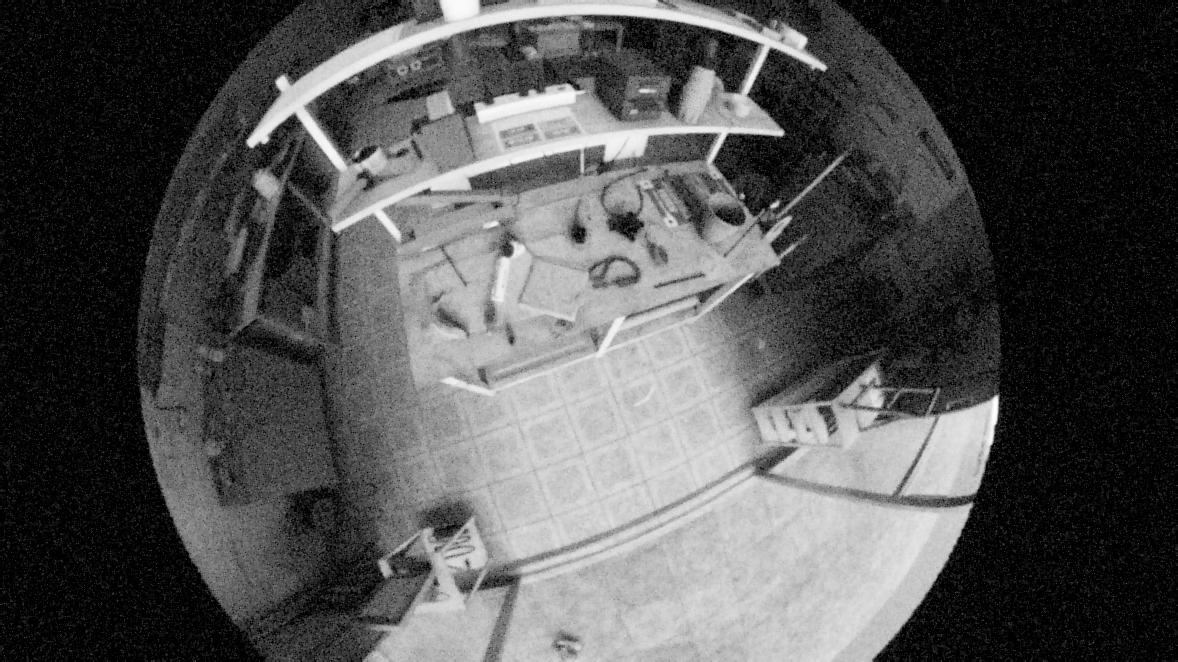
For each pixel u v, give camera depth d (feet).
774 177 6.817
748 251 2.990
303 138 4.132
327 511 4.064
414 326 2.671
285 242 5.202
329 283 5.356
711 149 3.114
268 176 3.196
